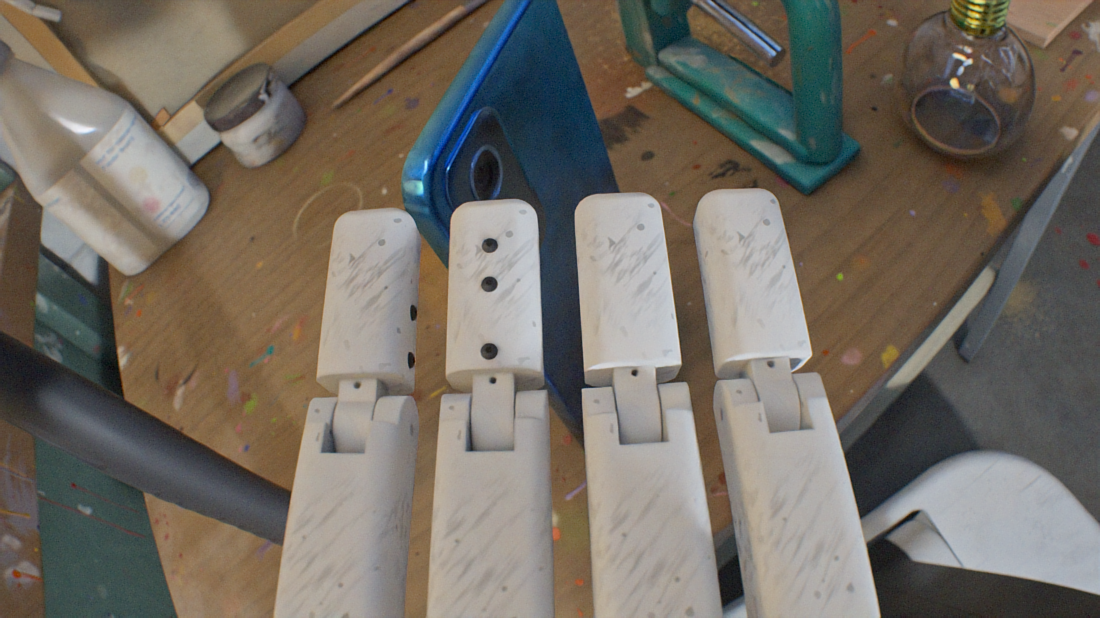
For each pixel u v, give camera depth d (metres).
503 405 0.086
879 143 0.285
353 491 0.077
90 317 0.523
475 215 0.097
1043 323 0.926
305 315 0.341
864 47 0.323
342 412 0.086
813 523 0.070
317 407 0.087
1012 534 0.493
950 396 0.931
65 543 0.336
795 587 0.065
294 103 0.438
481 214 0.097
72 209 0.359
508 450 0.080
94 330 0.517
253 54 0.459
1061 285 0.945
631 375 0.088
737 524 0.079
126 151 0.361
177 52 0.437
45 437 0.134
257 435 0.306
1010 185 0.249
